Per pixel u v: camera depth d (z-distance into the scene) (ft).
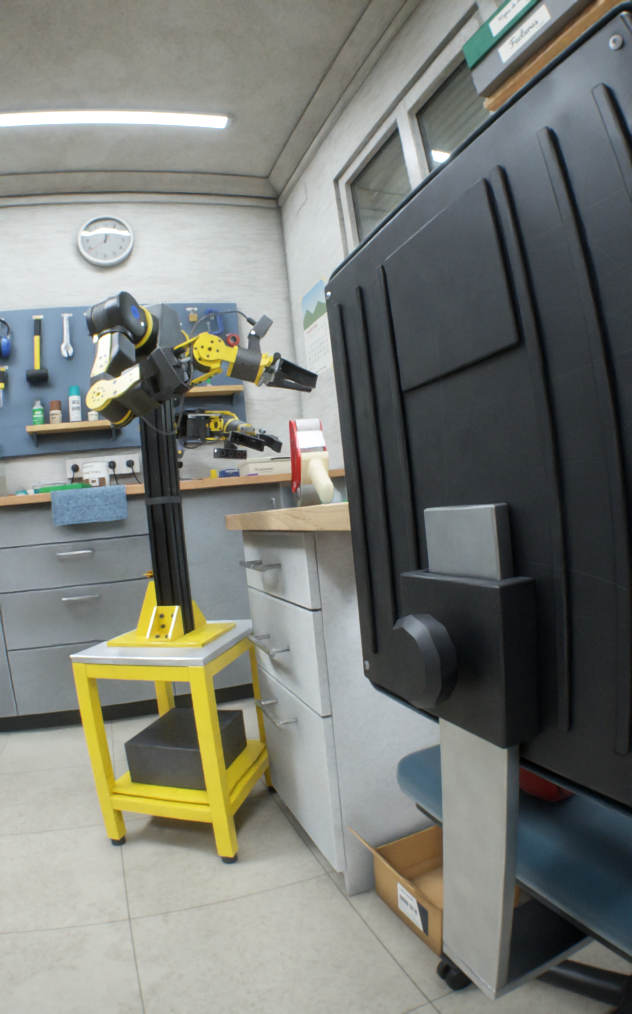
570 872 1.004
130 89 6.173
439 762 1.676
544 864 1.073
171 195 8.595
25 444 7.664
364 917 2.669
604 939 0.901
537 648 0.893
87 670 3.601
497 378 0.944
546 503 0.860
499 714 0.871
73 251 8.085
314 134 7.481
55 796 4.378
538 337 0.827
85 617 6.241
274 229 9.270
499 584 0.875
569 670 0.816
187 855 3.473
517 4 2.461
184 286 8.685
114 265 8.307
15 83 5.494
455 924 1.069
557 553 0.826
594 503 0.761
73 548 6.242
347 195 7.088
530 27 2.457
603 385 0.707
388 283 1.235
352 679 2.969
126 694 6.340
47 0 4.272
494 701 0.884
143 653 3.597
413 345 1.169
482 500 1.021
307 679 3.079
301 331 8.924
